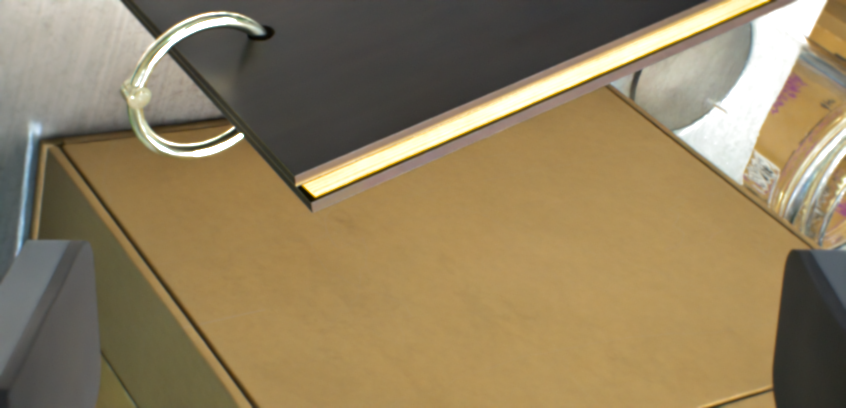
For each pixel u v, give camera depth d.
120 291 0.475
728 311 0.519
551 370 0.466
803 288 0.171
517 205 0.547
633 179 0.585
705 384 0.479
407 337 0.464
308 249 0.492
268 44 0.346
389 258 0.499
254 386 0.427
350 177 0.321
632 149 0.606
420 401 0.438
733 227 0.570
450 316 0.478
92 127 0.528
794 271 0.175
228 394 0.423
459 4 0.356
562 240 0.534
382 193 0.533
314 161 0.313
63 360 0.164
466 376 0.454
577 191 0.567
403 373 0.448
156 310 0.455
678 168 0.601
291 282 0.474
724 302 0.523
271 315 0.457
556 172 0.575
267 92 0.332
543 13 0.352
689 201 0.580
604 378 0.469
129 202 0.492
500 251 0.518
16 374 0.145
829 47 1.892
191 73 0.354
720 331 0.507
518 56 0.340
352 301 0.473
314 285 0.476
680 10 0.352
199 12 0.357
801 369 0.172
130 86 0.336
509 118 0.338
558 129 0.607
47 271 0.165
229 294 0.462
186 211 0.495
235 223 0.496
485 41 0.344
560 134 0.603
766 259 0.555
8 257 0.540
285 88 0.333
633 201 0.570
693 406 0.467
